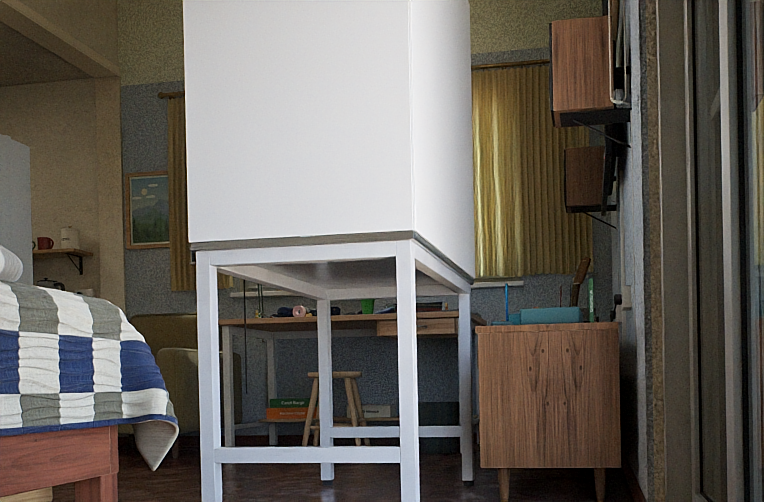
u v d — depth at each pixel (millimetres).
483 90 4605
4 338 1250
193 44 1994
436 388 4717
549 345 2275
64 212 5123
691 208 1807
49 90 5130
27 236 4354
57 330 1383
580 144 4516
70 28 4575
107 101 5037
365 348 4788
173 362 4097
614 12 2954
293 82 1948
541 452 2283
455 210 2454
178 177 4918
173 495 2705
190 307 4980
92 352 1486
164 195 4994
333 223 1934
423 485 2837
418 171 1944
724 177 1062
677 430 1878
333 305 4819
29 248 4369
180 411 4123
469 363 2792
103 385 1521
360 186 1921
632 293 2461
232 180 1980
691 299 1812
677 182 1870
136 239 5031
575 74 2280
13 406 1266
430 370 4721
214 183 1988
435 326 4007
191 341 4659
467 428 2796
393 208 1907
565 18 4558
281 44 1952
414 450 1922
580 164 3541
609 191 3232
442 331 4001
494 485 2798
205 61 1988
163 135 4997
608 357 2247
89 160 5088
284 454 1982
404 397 1925
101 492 1555
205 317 2015
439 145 2217
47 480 1384
